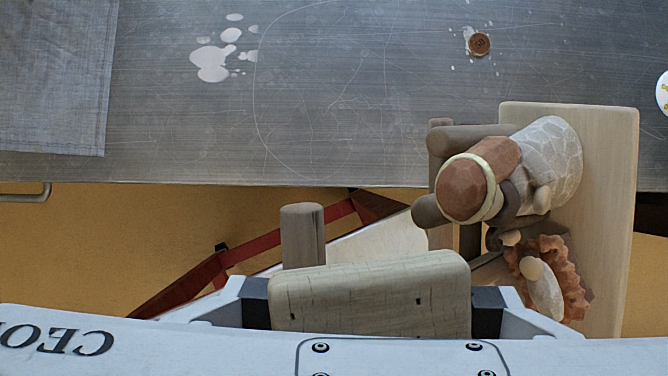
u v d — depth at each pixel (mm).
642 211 859
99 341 115
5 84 591
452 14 593
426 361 112
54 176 594
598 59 594
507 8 593
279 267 620
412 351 116
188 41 592
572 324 235
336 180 595
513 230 200
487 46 591
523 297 251
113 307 1562
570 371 107
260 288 164
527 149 190
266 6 592
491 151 185
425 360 113
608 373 105
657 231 811
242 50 593
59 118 592
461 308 150
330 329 146
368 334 148
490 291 164
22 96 591
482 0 592
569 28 593
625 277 217
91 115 592
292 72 593
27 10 589
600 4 593
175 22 592
